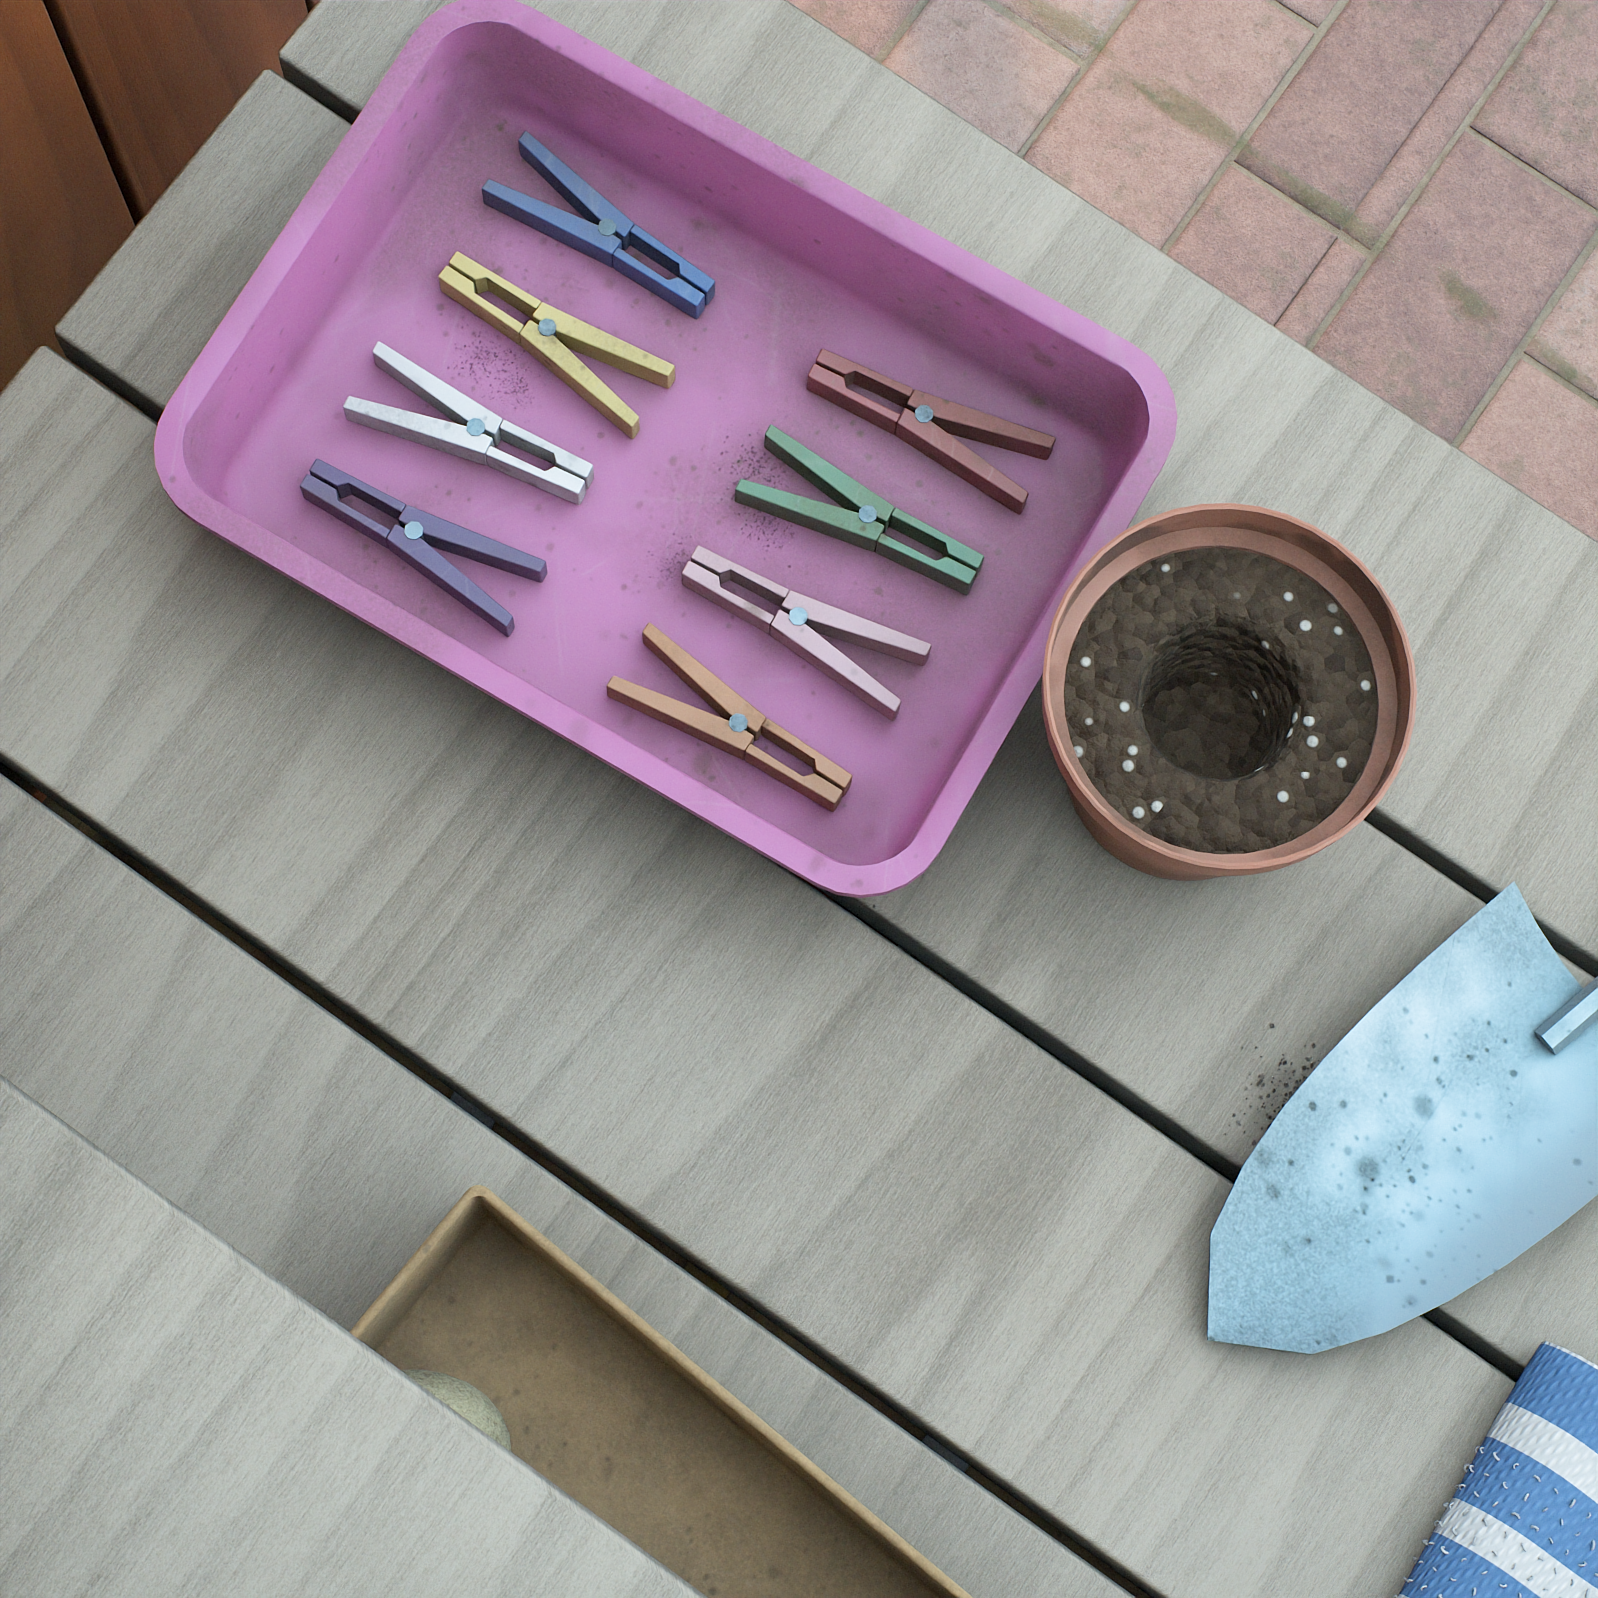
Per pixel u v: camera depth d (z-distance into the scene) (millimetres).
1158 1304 887
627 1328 863
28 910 904
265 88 966
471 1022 900
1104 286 959
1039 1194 893
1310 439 950
